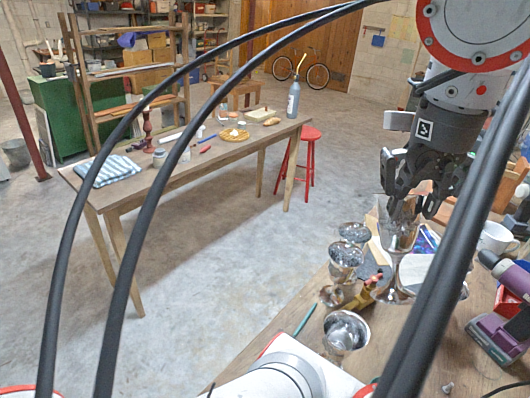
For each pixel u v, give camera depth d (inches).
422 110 12.16
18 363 52.61
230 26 302.59
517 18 5.74
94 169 5.36
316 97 232.70
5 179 102.09
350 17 223.99
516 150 82.23
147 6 225.36
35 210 92.19
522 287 22.61
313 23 6.92
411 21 198.26
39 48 199.58
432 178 14.04
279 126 76.07
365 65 234.34
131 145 59.88
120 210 48.67
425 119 12.05
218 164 64.23
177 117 144.03
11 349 54.63
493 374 24.31
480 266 36.04
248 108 86.86
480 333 26.25
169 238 87.23
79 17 211.13
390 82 227.37
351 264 28.97
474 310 30.16
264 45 331.39
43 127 112.81
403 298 16.57
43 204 95.24
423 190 51.54
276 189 109.50
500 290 30.77
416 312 2.51
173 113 145.13
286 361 14.80
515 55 6.06
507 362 24.22
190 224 93.33
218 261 81.34
